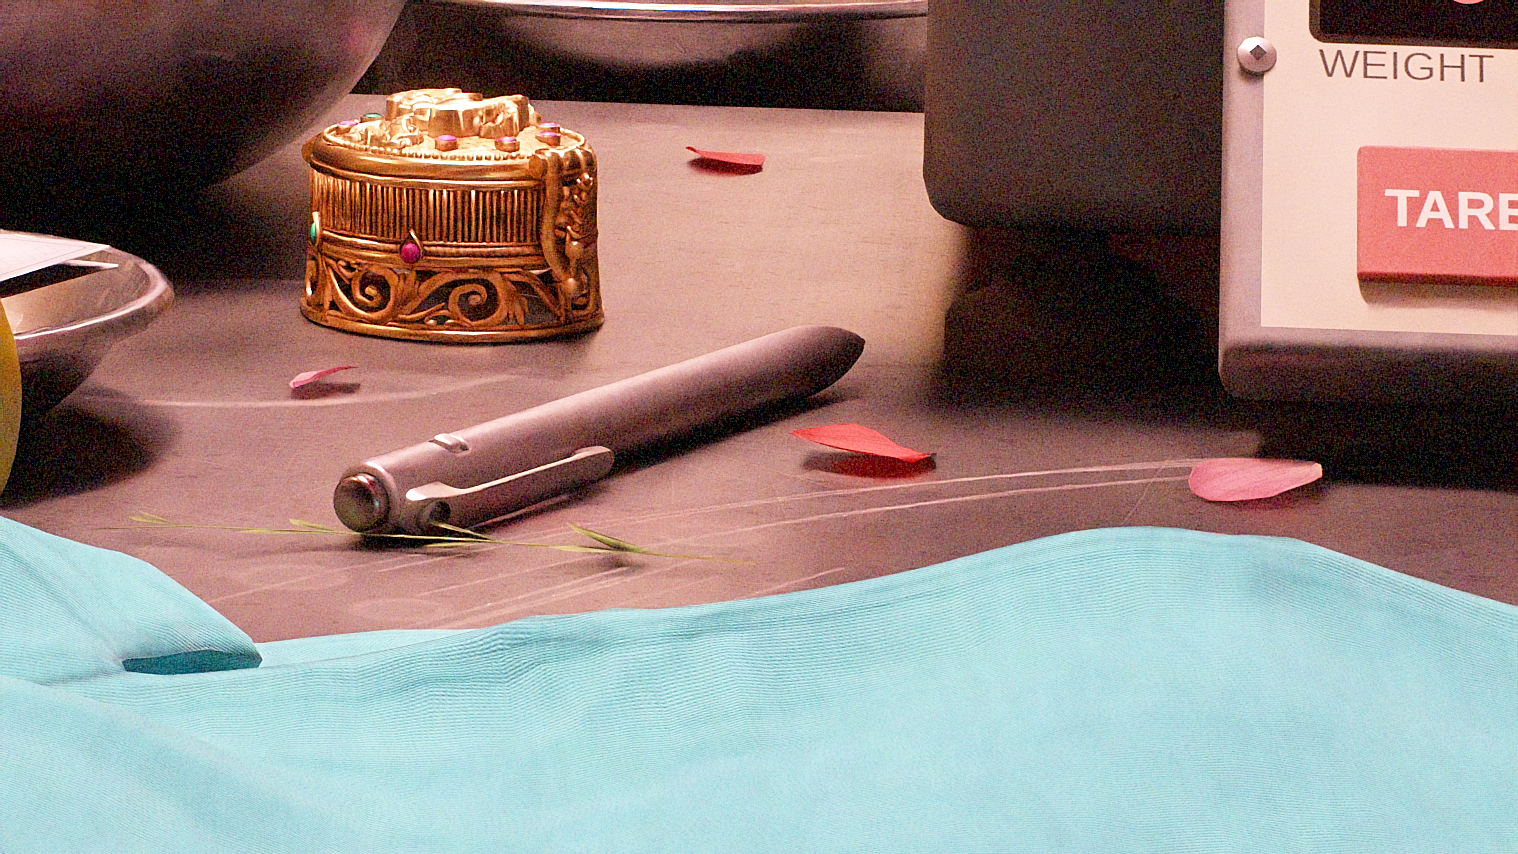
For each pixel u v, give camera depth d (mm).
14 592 424
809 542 536
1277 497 568
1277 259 578
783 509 554
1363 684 406
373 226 661
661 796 387
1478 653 424
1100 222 633
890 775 377
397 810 392
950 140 631
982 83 627
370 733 410
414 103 673
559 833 385
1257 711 385
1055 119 628
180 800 370
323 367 639
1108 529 422
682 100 960
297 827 378
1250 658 399
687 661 413
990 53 626
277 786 386
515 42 961
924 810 364
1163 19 623
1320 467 574
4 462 464
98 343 556
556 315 666
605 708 409
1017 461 586
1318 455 595
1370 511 561
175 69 715
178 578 509
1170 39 624
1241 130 586
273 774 391
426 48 978
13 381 464
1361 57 588
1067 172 629
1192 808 365
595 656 414
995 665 406
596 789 397
